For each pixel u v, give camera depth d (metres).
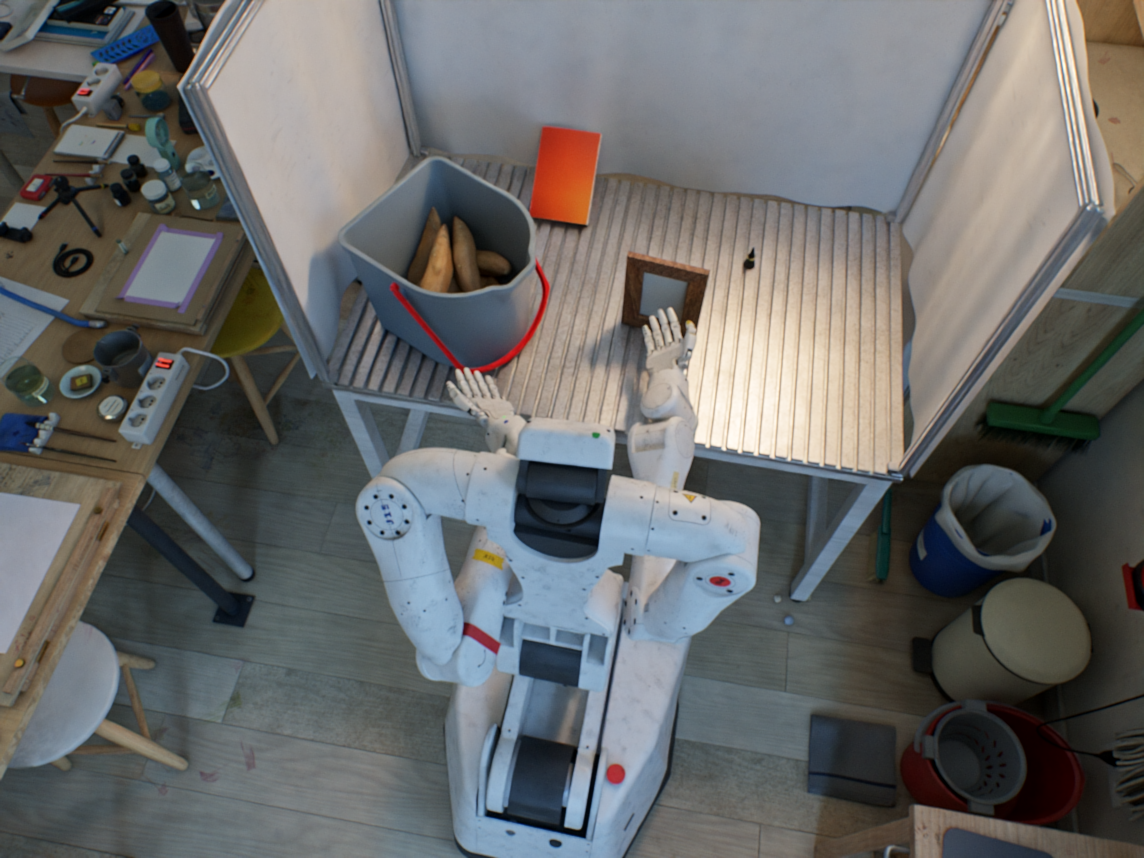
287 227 1.527
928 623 2.334
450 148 2.102
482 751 1.709
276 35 1.378
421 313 1.636
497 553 1.313
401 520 1.152
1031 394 2.112
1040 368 2.021
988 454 2.376
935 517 2.140
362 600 2.351
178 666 2.253
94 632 1.844
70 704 1.769
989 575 2.170
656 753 1.849
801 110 1.831
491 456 1.158
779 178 2.003
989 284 1.410
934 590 2.359
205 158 2.169
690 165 1.999
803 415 1.730
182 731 2.169
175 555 1.956
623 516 1.108
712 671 2.261
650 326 1.824
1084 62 1.196
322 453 2.588
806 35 1.683
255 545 2.432
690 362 1.795
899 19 1.615
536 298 1.879
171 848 2.031
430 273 1.740
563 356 1.814
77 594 1.588
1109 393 2.058
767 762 2.145
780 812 2.085
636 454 1.463
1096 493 2.148
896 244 1.972
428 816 2.073
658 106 1.893
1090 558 2.130
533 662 1.454
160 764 2.128
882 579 2.345
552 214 1.978
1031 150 1.335
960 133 1.713
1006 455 2.365
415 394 1.746
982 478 2.187
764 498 2.525
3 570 1.582
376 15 1.764
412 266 1.813
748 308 1.871
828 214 2.019
